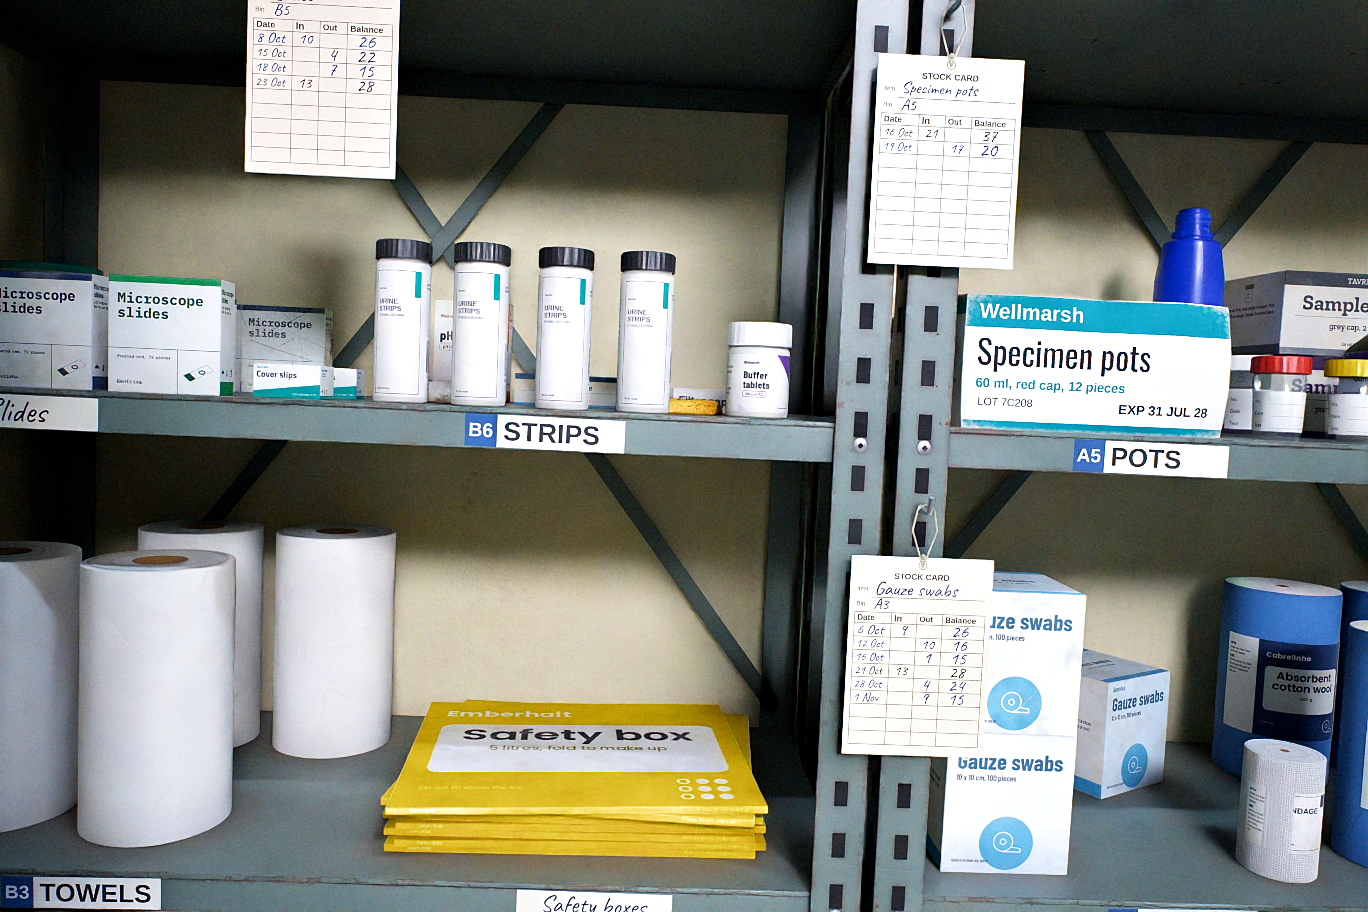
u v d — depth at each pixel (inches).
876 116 28.78
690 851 32.86
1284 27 34.97
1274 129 45.15
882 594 29.60
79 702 32.39
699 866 32.28
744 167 45.41
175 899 30.41
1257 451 30.45
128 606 31.41
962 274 45.94
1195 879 32.87
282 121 28.37
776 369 31.64
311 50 28.28
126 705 31.59
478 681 46.47
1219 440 30.41
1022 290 46.05
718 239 45.57
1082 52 38.24
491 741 37.27
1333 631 41.26
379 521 45.92
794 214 45.04
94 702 31.78
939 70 28.75
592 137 45.16
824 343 44.17
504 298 31.18
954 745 29.92
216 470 45.60
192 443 45.50
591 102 44.32
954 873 32.56
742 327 31.66
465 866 31.60
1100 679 39.57
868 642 29.67
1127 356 31.53
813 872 30.69
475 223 45.25
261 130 28.37
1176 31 35.76
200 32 40.25
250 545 40.94
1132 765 40.32
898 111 28.79
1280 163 45.40
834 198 45.04
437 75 44.08
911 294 29.74
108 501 45.56
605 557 46.28
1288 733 41.33
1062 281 46.07
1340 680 43.75
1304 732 41.23
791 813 36.73
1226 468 30.44
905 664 29.74
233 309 31.69
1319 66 38.65
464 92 44.15
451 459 45.84
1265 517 46.95
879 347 29.80
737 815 32.19
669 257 31.28
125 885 30.33
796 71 41.88
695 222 45.50
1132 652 47.17
